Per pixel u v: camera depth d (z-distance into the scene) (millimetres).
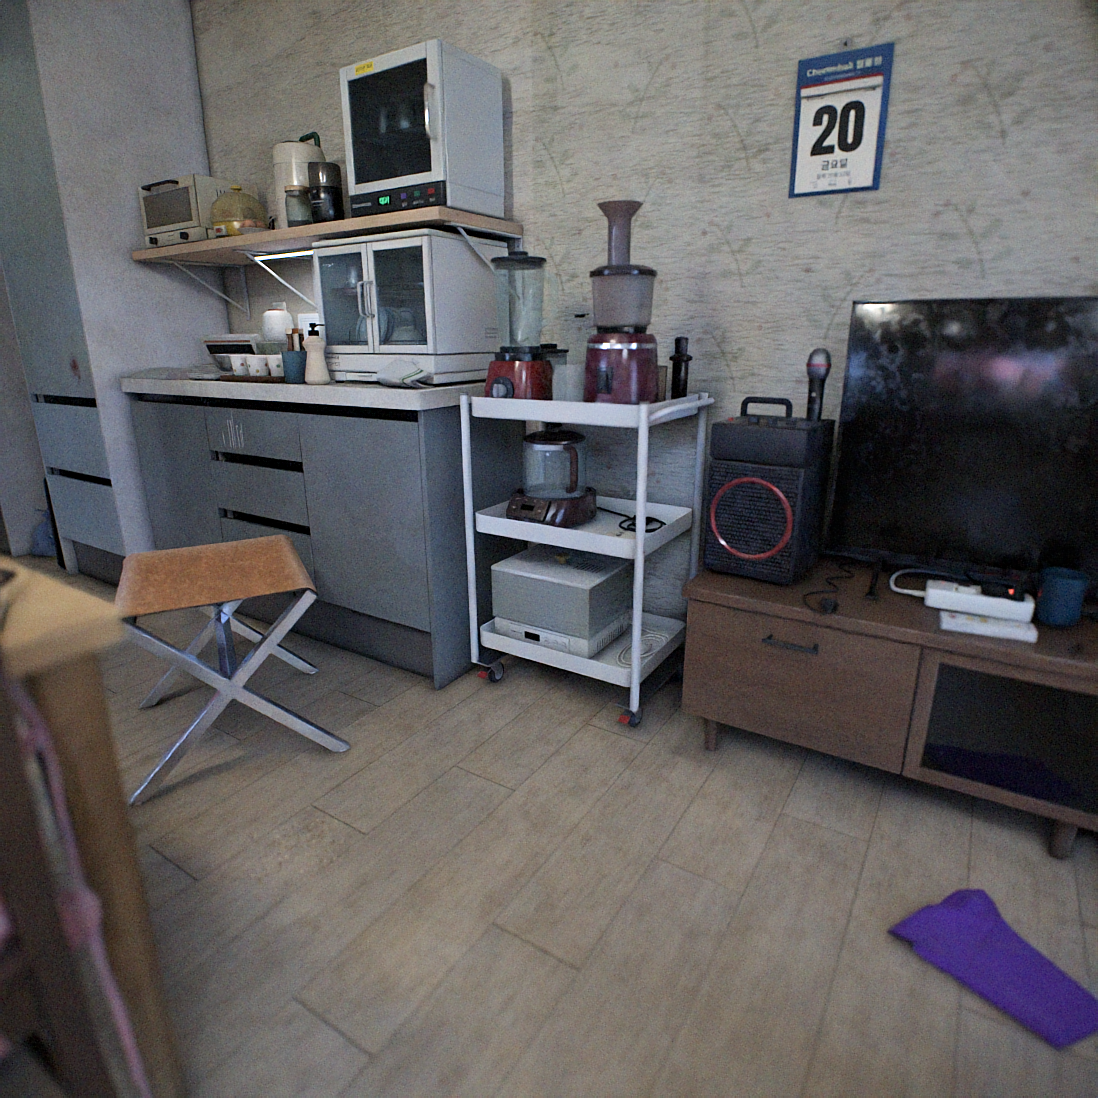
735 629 1530
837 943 1157
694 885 1287
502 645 1932
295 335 2037
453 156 1767
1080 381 1269
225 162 2641
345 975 1107
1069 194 1339
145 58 2433
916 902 1239
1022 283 1417
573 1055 979
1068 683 1204
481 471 2025
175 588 1571
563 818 1473
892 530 1515
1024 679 1241
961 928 1171
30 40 2161
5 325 3095
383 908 1240
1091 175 1313
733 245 1711
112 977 813
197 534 2525
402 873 1322
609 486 2078
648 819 1467
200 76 2599
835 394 1670
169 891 1276
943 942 1138
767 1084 936
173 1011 1043
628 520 1944
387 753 1708
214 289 2648
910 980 1086
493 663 1991
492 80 1847
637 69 1727
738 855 1361
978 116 1385
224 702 1549
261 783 1593
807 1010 1041
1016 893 1253
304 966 1123
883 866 1326
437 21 1996
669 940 1169
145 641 1439
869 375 1462
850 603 1451
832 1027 1013
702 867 1331
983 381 1353
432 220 1741
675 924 1201
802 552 1546
